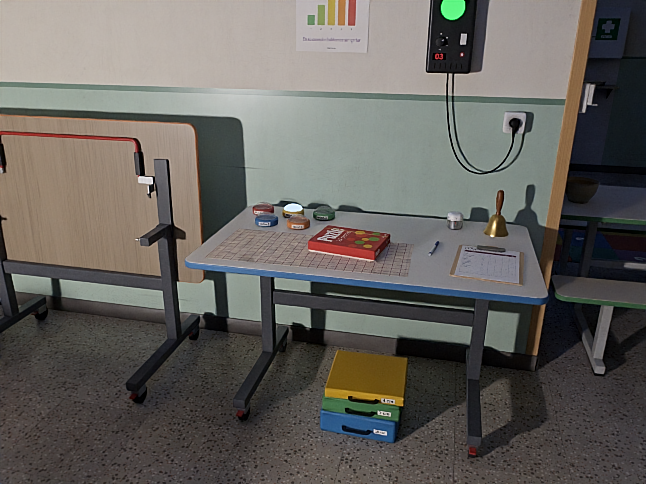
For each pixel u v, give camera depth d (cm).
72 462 202.0
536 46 211.8
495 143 227.4
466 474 197.8
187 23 239.3
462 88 223.0
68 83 262.0
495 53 215.9
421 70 224.2
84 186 246.8
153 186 237.0
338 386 210.5
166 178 234.9
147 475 196.4
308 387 245.2
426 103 228.2
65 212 253.5
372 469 199.7
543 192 229.8
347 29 225.0
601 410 231.5
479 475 197.4
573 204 276.5
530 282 178.8
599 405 234.6
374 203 248.1
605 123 603.2
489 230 219.4
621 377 253.7
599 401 237.2
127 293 296.9
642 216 259.3
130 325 295.2
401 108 231.1
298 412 229.1
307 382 248.6
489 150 228.9
